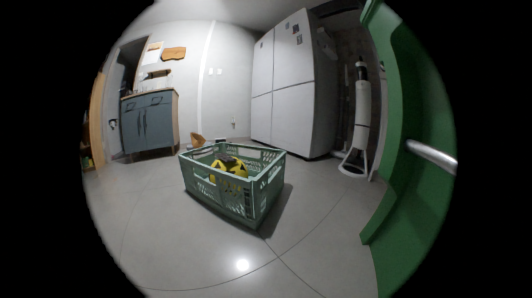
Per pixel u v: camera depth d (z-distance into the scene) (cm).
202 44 95.7
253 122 173.4
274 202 47.8
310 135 90.9
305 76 81.5
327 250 22.6
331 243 24.8
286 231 32.3
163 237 19.0
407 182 11.7
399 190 13.1
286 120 112.3
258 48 130.4
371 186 53.2
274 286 13.6
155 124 74.8
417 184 8.4
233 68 140.7
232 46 123.7
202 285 10.1
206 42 96.3
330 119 105.9
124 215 14.0
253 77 155.1
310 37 61.8
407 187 11.8
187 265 14.2
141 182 41.6
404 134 10.7
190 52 91.4
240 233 30.6
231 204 33.6
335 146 126.5
